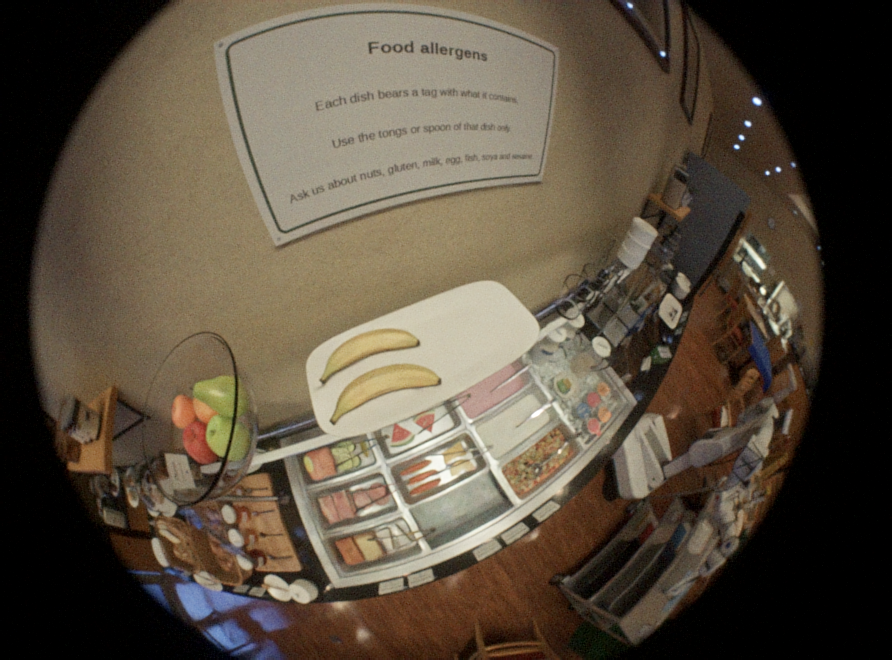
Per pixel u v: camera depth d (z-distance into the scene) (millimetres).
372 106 200
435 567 385
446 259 457
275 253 280
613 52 166
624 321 924
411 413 288
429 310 413
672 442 1017
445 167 306
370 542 463
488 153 313
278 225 252
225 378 244
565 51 181
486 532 459
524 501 521
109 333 125
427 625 434
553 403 739
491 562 803
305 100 160
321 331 433
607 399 731
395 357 360
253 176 191
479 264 517
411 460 676
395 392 322
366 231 332
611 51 165
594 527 806
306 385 538
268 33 72
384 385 299
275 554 335
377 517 514
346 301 412
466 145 290
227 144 147
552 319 979
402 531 507
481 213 409
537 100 258
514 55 185
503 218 444
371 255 368
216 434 195
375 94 189
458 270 498
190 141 112
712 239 733
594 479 1071
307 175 228
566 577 517
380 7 95
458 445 715
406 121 231
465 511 631
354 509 561
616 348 845
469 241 449
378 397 317
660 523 384
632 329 903
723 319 1738
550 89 243
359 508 549
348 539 461
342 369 345
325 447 691
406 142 254
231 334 321
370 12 98
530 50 178
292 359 446
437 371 342
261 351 385
